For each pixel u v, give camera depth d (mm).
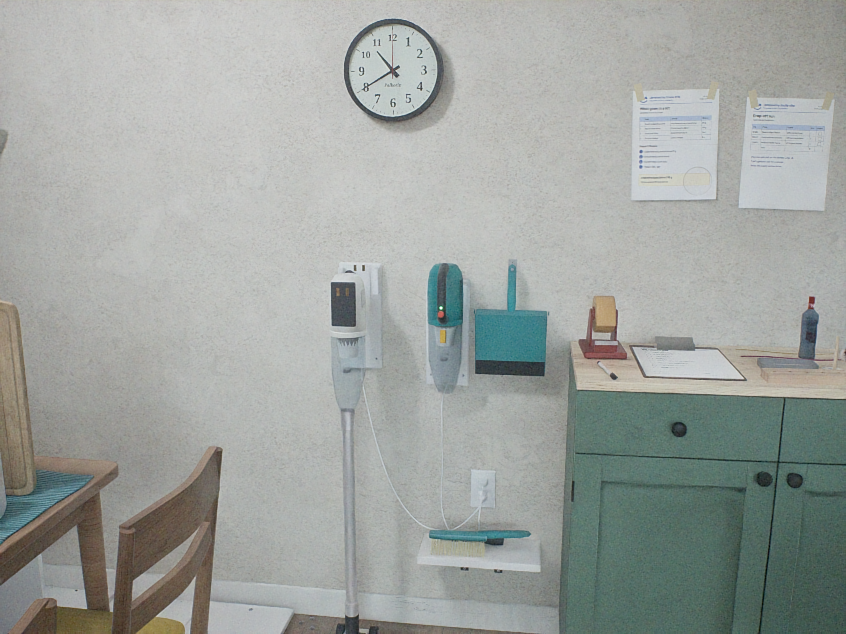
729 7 1969
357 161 2184
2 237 2387
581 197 2114
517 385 2240
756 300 2098
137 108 2246
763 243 2068
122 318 2379
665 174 2069
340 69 2142
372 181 2188
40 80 2273
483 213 2161
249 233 2269
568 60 2052
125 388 2423
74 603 2487
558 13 2033
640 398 1772
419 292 2230
